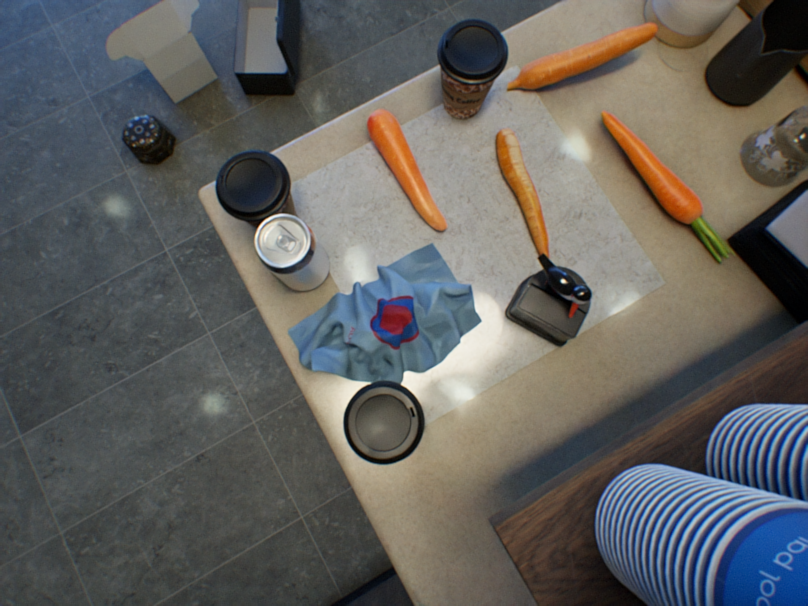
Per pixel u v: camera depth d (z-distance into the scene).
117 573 1.461
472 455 0.639
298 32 1.786
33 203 1.667
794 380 0.353
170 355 1.576
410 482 0.632
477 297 0.675
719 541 0.221
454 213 0.697
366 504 0.628
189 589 1.454
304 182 0.704
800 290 0.633
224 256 1.636
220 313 1.601
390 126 0.676
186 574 1.461
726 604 0.205
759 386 0.352
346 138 0.718
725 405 0.350
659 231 0.694
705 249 0.689
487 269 0.682
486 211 0.697
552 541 0.333
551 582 0.329
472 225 0.693
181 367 1.570
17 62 1.761
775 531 0.205
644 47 0.746
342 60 1.767
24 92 1.740
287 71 1.633
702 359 0.662
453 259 0.685
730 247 0.690
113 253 1.636
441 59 0.619
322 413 0.648
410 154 0.681
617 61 0.741
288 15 1.547
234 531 1.483
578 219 0.695
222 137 1.712
